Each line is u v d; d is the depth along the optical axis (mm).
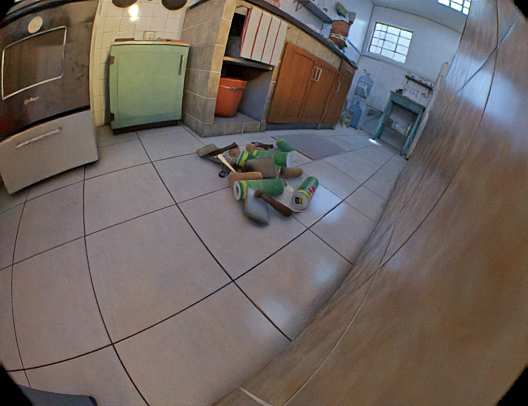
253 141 1148
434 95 1583
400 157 2226
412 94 2245
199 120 997
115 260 343
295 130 1635
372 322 99
